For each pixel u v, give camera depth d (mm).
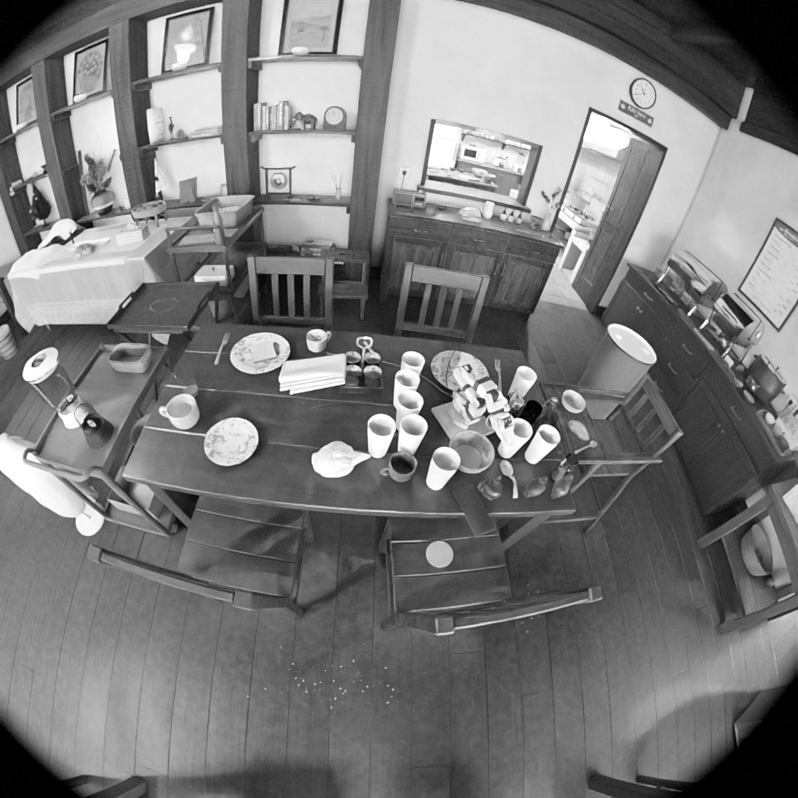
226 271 1934
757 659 867
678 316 2101
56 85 1251
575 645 1216
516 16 1351
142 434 981
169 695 900
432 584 1045
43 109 1303
